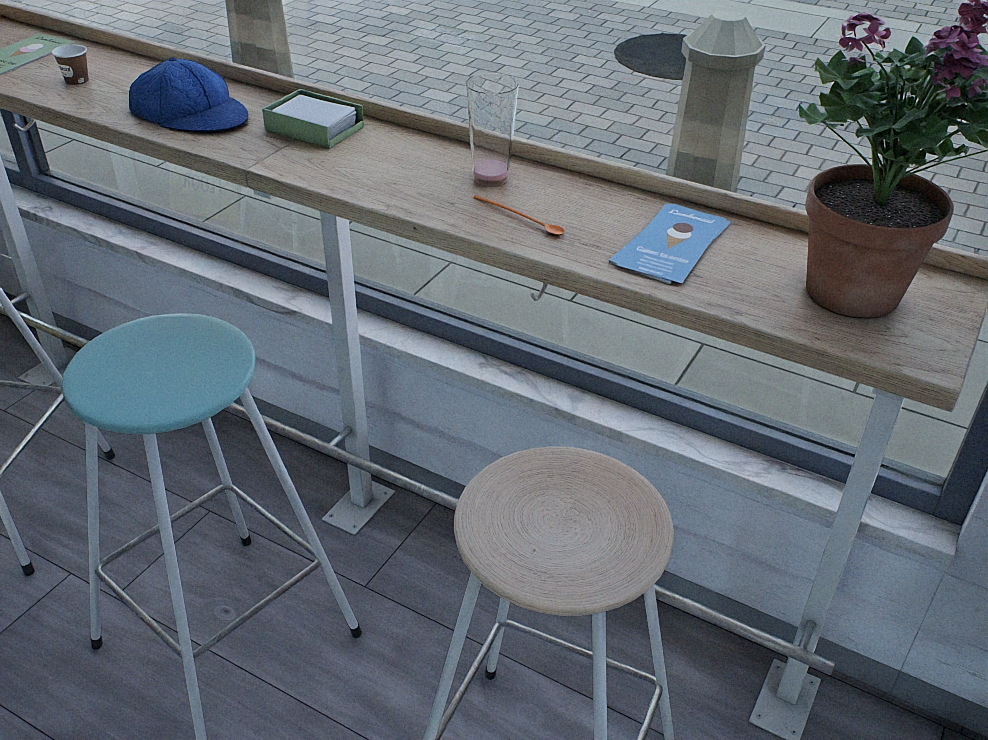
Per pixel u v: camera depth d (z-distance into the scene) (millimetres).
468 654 2079
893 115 1255
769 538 1955
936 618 1852
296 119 1719
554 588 1277
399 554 2292
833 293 1321
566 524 1369
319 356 2373
